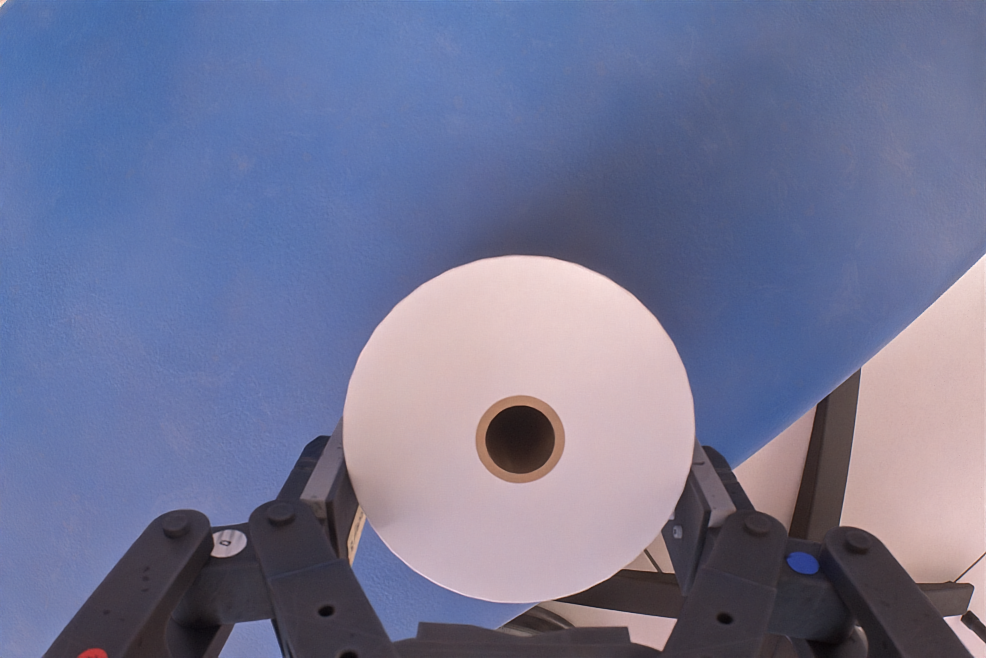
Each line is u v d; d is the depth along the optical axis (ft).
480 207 0.640
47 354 0.671
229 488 0.672
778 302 0.634
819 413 2.023
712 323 0.639
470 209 0.641
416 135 0.637
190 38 0.638
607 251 0.638
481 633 0.267
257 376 0.662
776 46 0.614
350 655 0.230
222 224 0.652
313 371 0.659
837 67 0.612
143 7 0.637
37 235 0.662
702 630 0.236
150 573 0.282
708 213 0.631
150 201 0.653
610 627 0.269
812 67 0.614
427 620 0.674
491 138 0.635
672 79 0.622
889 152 0.616
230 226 0.651
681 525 0.392
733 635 0.232
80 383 0.672
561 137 0.632
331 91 0.637
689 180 0.629
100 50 0.643
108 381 0.670
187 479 0.674
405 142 0.638
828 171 0.622
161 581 0.277
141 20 0.638
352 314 0.653
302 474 0.408
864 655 0.296
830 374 0.642
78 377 0.671
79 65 0.645
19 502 0.688
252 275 0.654
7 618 0.704
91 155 0.652
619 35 0.621
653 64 0.622
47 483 0.684
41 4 0.641
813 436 2.039
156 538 0.309
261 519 0.333
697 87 0.622
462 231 0.643
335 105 0.638
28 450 0.682
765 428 0.650
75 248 0.661
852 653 0.299
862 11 0.605
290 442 0.665
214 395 0.665
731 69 0.618
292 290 0.654
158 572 0.283
